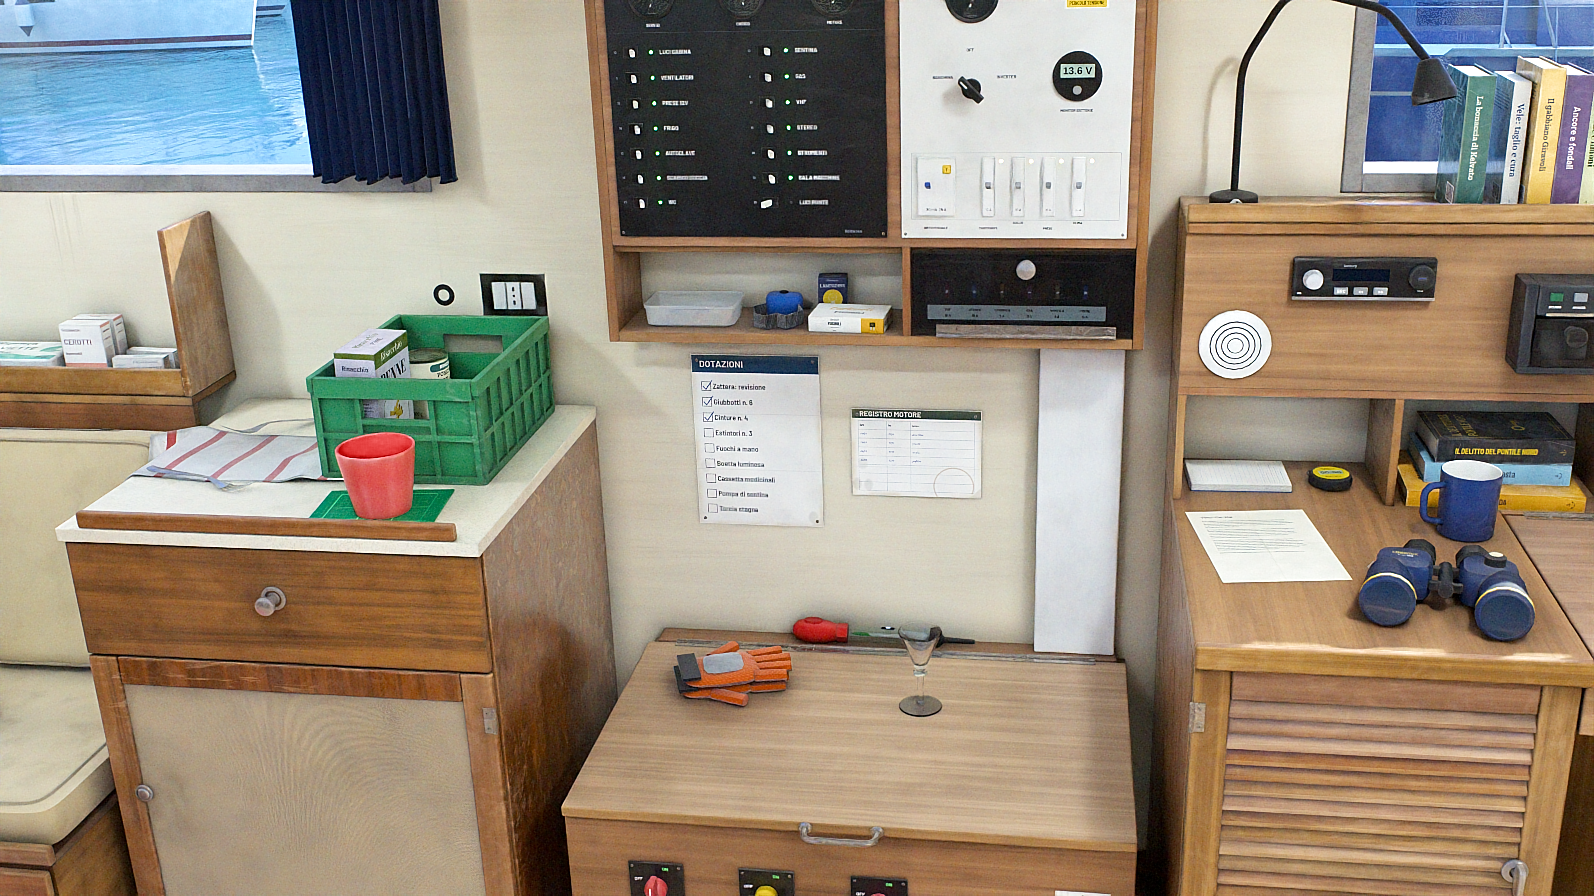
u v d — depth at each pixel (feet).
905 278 7.691
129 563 7.321
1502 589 6.240
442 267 8.579
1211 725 6.484
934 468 8.520
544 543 7.914
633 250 7.900
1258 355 7.428
